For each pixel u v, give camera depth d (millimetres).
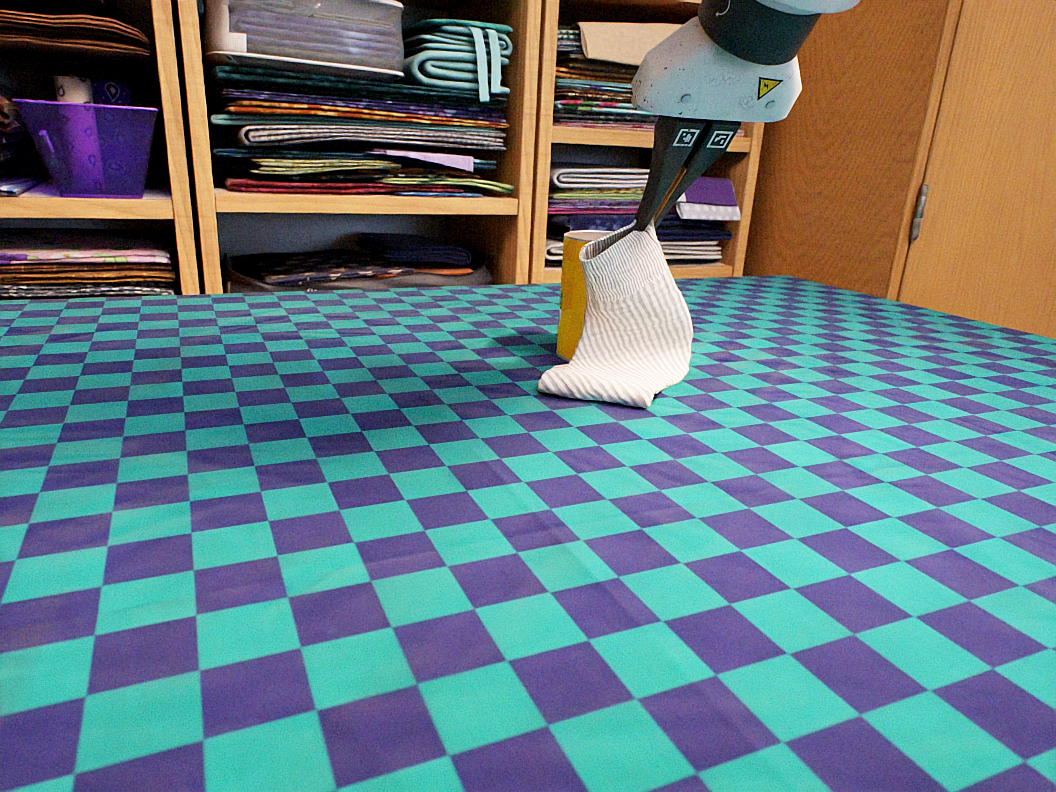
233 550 319
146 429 441
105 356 573
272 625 272
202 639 263
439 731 227
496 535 341
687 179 506
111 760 212
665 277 554
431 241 1172
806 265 1158
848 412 531
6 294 840
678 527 357
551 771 215
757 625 286
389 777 210
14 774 206
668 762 220
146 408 473
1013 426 520
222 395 503
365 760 216
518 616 284
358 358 601
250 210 910
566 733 229
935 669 267
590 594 300
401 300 822
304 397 507
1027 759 229
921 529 368
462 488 386
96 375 529
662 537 347
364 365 583
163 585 293
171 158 858
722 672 259
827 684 256
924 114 958
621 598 299
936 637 285
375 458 416
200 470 392
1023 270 1115
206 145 867
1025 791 218
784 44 400
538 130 1029
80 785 204
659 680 254
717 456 443
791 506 384
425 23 966
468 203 1020
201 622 272
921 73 957
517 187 1049
